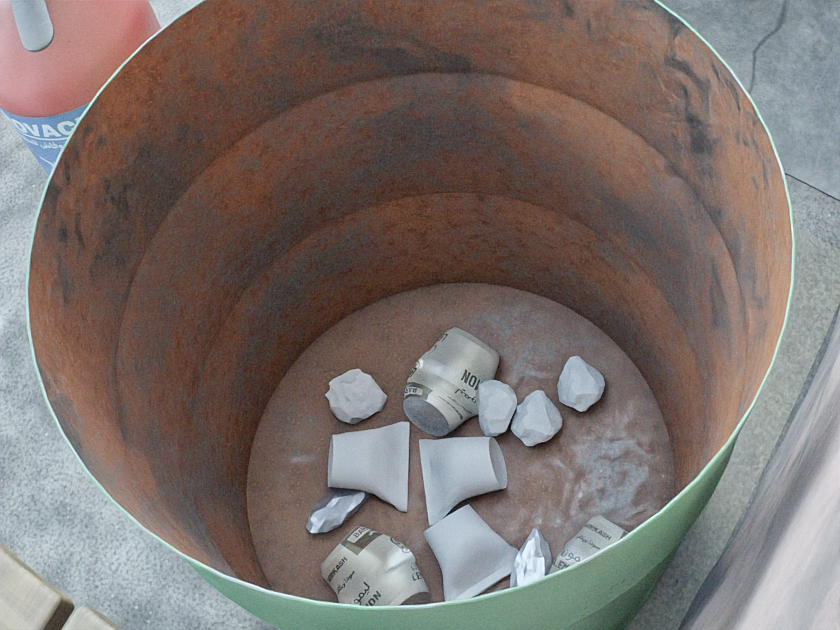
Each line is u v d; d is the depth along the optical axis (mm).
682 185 625
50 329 511
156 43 550
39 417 984
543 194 779
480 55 646
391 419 919
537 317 938
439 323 949
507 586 847
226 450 849
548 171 746
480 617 442
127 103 560
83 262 565
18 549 932
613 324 888
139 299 652
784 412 879
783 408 881
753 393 468
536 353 924
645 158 644
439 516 867
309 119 694
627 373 905
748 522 733
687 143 580
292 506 900
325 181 765
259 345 869
